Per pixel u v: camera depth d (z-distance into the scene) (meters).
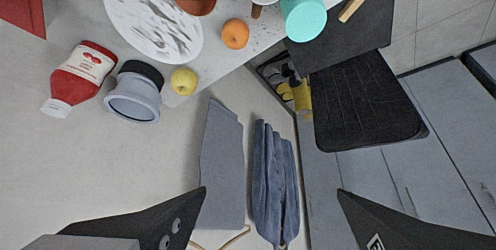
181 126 0.705
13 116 0.373
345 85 0.756
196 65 0.482
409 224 0.064
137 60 0.469
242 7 0.349
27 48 0.419
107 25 0.395
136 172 0.529
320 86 0.817
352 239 1.099
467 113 1.021
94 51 0.423
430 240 0.054
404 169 1.088
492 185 0.856
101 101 0.509
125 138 0.531
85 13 0.374
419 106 1.195
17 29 0.414
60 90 0.359
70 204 0.402
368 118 0.675
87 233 0.063
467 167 0.931
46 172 0.387
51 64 0.445
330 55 0.770
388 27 0.653
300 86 1.360
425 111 1.148
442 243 0.053
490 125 0.945
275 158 1.080
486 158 0.904
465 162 0.943
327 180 1.344
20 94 0.389
